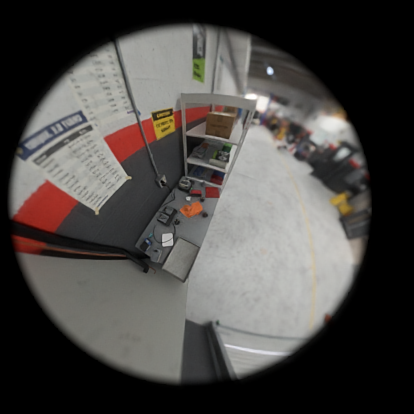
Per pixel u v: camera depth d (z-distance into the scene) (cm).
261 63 305.6
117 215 55.3
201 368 28.4
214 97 45.9
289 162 340.5
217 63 72.8
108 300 20.3
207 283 124.0
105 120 27.3
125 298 26.0
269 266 129.2
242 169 280.5
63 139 17.1
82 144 23.9
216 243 159.6
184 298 48.8
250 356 36.1
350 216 123.6
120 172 47.0
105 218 46.8
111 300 21.1
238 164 296.3
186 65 42.2
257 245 152.7
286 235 157.5
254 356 35.5
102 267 35.0
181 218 92.7
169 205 101.3
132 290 33.3
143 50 18.0
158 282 56.0
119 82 21.9
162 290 47.6
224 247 155.0
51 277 11.7
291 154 385.3
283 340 51.5
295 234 156.2
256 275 124.0
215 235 167.8
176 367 8.4
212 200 104.4
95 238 42.6
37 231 14.1
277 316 80.0
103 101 22.1
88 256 39.2
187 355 39.2
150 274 62.4
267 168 292.7
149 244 74.6
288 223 172.5
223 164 96.3
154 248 73.5
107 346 7.5
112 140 34.9
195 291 117.7
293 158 375.5
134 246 84.4
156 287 47.9
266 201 208.9
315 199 212.2
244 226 175.4
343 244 116.4
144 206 81.0
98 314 13.5
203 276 130.2
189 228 86.9
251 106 41.3
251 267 132.4
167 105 53.5
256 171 277.8
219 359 36.1
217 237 165.6
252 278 122.2
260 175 266.6
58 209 22.4
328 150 233.7
